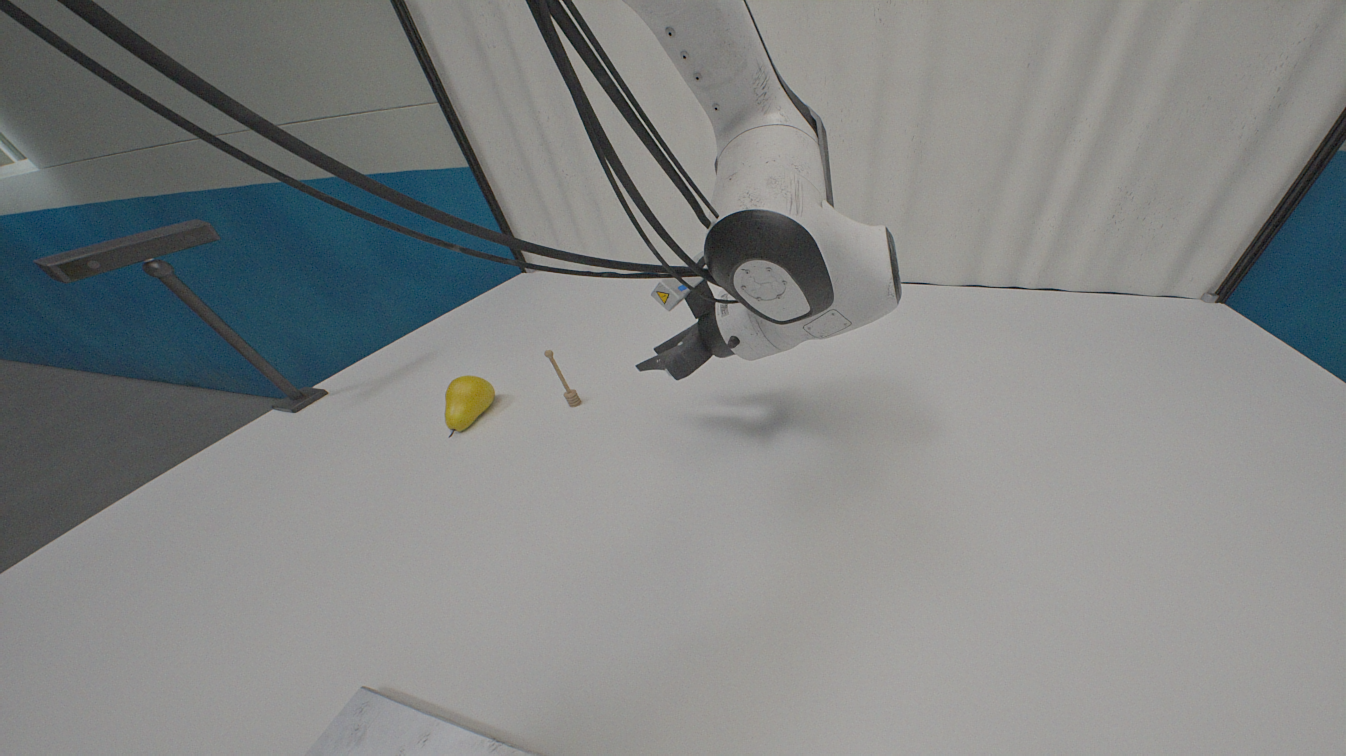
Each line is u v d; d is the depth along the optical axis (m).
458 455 0.532
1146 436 0.501
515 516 0.447
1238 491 0.426
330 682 0.314
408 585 0.383
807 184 0.257
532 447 0.539
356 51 0.864
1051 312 0.788
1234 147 0.643
